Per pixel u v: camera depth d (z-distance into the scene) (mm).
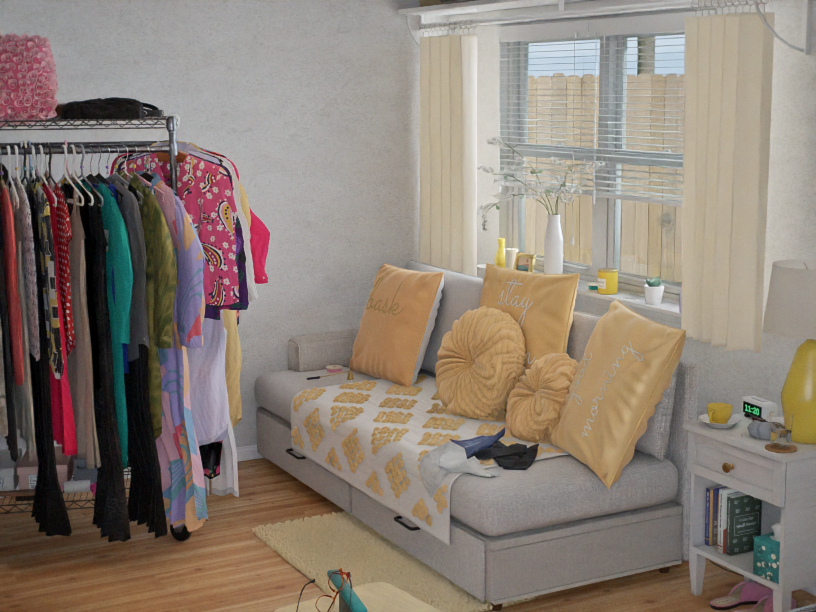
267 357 6280
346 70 6258
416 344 5794
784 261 4313
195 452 4932
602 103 5528
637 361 4488
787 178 4545
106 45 5715
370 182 6402
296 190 6226
